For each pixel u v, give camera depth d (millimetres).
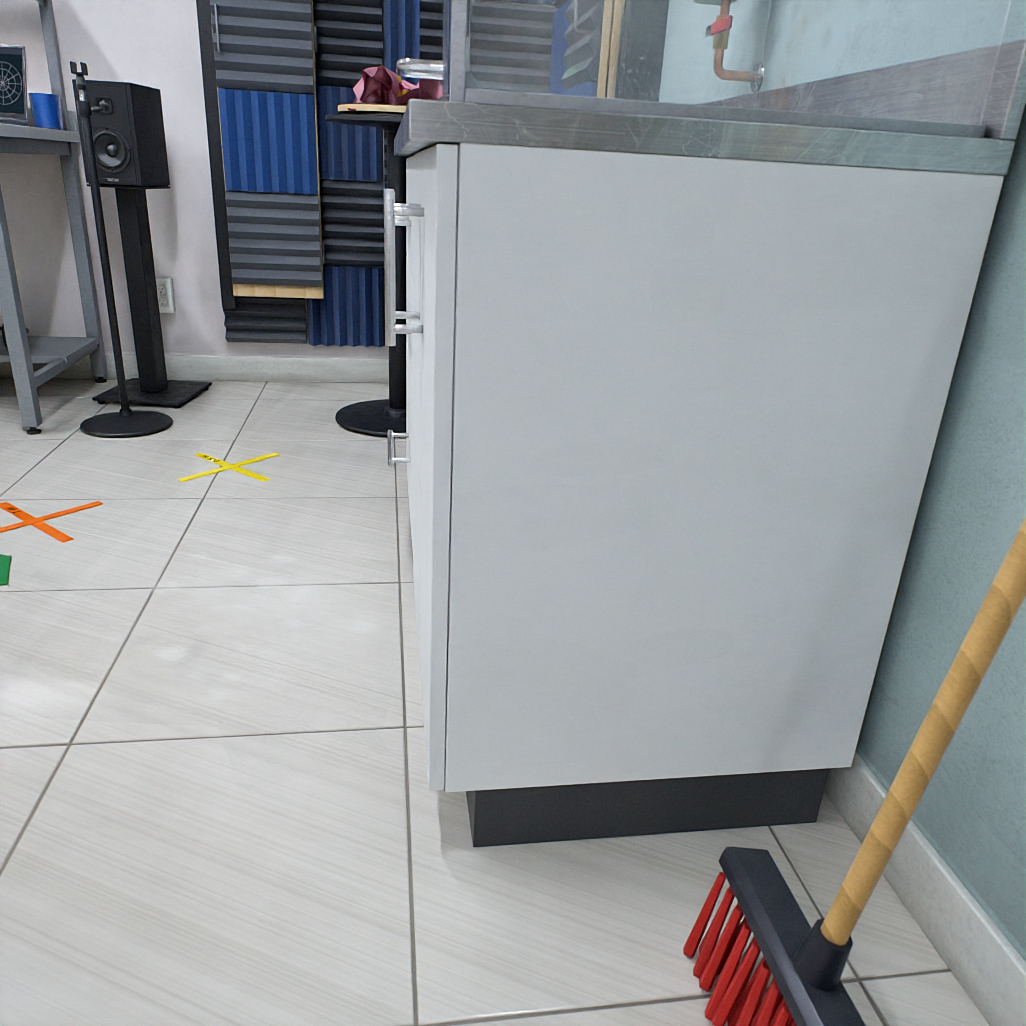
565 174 698
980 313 821
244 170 2595
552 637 877
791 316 777
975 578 832
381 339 2975
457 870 948
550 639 877
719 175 717
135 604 1470
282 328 2916
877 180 739
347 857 958
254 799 1037
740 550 869
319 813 1020
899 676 957
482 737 914
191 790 1046
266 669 1303
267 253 2707
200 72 2602
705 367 784
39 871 917
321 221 2808
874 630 937
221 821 1000
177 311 2868
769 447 827
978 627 571
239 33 2458
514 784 947
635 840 1005
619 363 770
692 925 895
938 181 747
